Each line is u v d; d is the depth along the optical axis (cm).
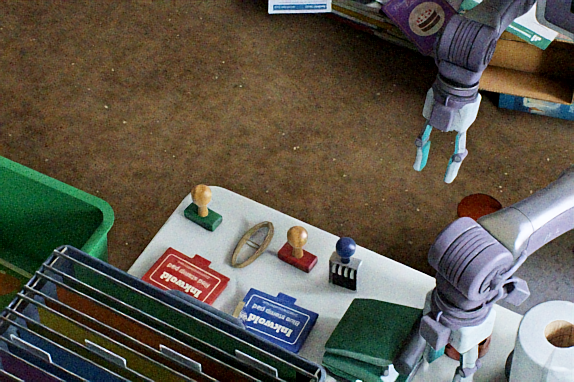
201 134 337.1
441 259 166.1
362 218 320.7
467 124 226.5
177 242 223.5
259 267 220.2
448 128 225.2
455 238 165.2
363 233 318.1
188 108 342.3
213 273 217.8
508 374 202.7
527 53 337.7
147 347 179.2
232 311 215.3
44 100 344.8
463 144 230.3
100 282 187.9
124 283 185.2
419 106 341.3
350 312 207.9
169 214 322.5
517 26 321.1
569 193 173.8
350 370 204.8
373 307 206.8
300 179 328.1
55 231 236.0
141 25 360.1
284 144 334.7
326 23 359.3
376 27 353.9
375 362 201.3
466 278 163.9
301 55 352.5
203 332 182.8
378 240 316.8
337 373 206.6
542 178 326.9
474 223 167.1
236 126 338.5
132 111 342.1
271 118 339.8
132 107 342.9
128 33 358.4
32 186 230.8
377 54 352.2
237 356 182.3
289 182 327.6
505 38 337.7
